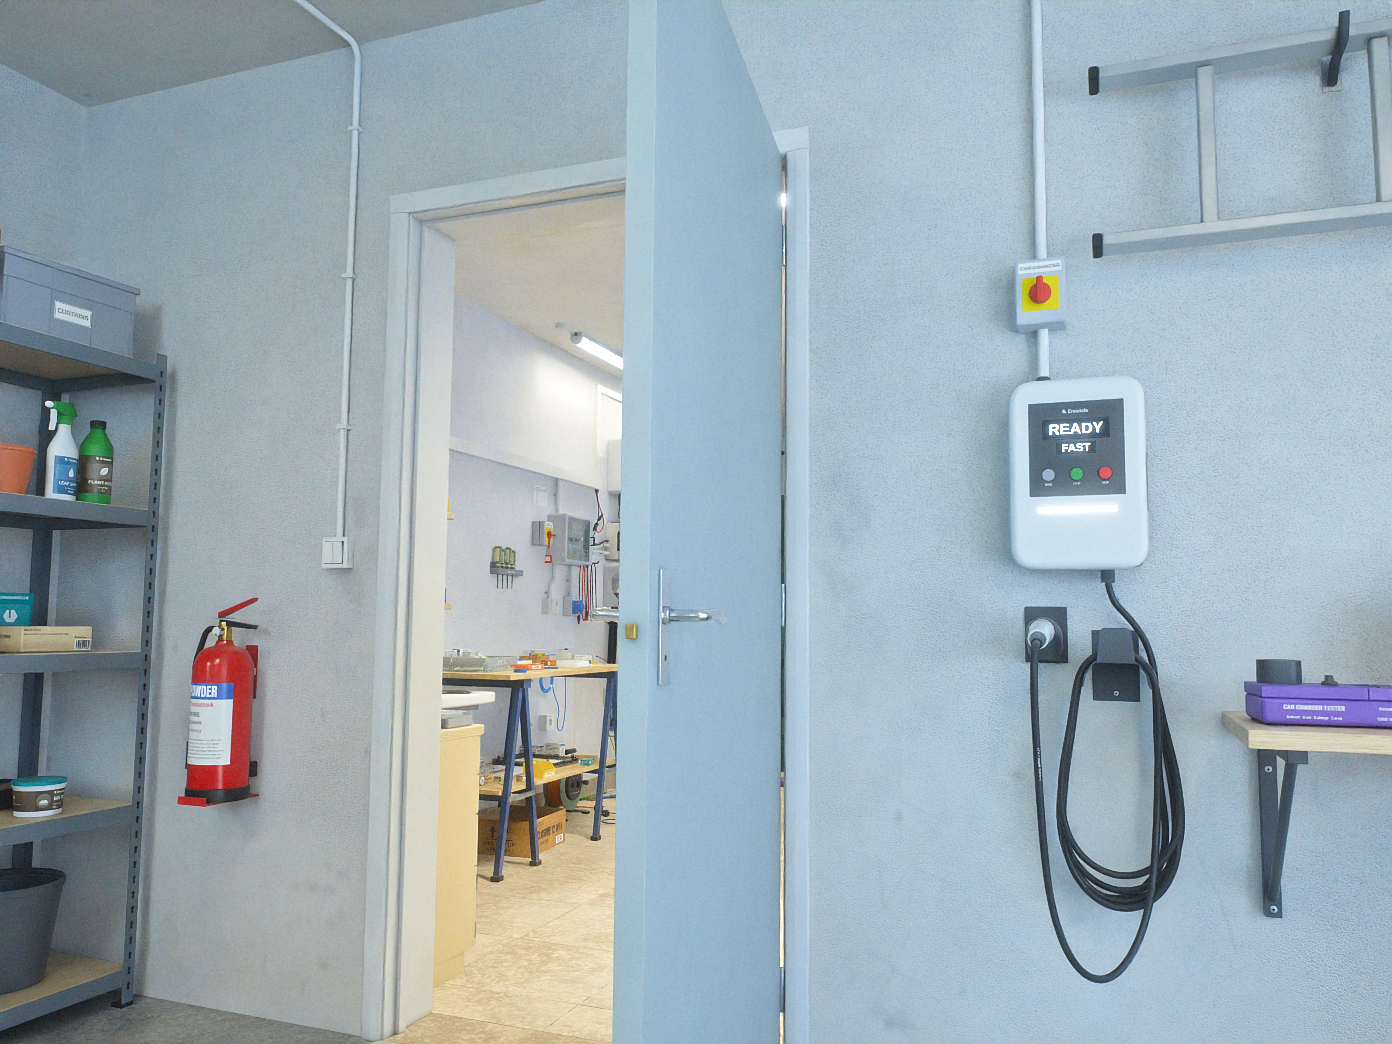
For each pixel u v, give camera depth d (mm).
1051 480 2008
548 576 5828
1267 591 1955
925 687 2167
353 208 2798
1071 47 2169
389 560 2664
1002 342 2169
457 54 2736
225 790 2637
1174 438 2035
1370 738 1537
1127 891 1955
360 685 2679
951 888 2115
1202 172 1965
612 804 5913
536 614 5696
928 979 2116
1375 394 1919
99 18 2748
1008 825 2085
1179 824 1898
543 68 2636
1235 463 1993
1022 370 2150
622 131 2538
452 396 5008
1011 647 2112
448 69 2743
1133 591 2038
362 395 2755
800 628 2259
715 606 1684
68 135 3170
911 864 2147
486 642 5233
